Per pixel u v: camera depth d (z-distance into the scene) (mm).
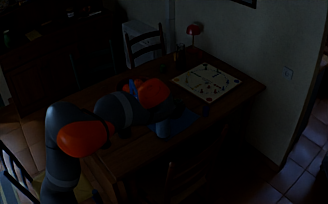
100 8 3103
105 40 3118
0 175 2170
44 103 3001
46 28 2750
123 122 903
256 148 2324
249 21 1820
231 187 2121
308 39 1466
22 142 2553
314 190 1981
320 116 2742
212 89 1894
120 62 3764
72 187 880
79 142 737
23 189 1206
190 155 2354
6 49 2420
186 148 2231
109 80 2043
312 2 1315
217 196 2058
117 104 887
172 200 1566
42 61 2702
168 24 2529
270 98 1963
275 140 2083
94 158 1484
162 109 1031
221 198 2040
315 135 2513
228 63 2201
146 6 2836
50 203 911
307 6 1361
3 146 1383
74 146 736
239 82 1956
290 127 1892
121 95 924
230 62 2176
